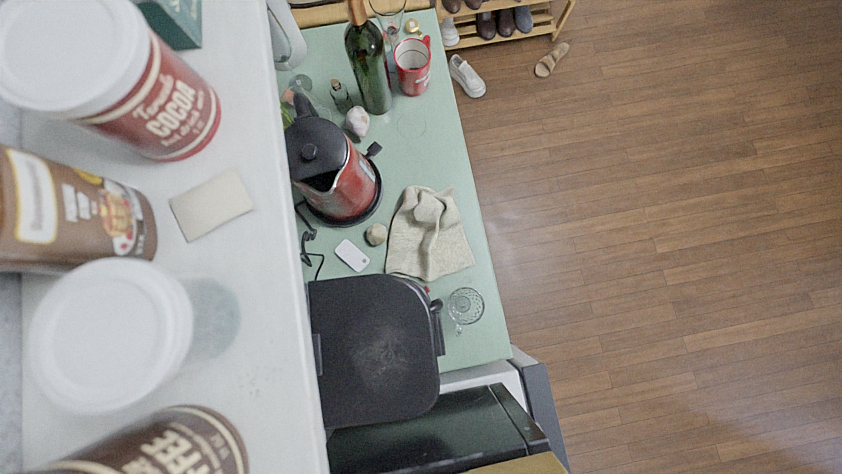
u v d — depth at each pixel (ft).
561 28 5.866
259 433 0.760
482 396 1.982
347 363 1.304
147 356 0.566
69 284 0.580
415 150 2.432
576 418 4.839
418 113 2.479
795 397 4.909
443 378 2.392
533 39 5.827
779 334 5.053
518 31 5.554
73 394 0.552
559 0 5.957
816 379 4.952
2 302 0.773
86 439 0.755
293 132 1.674
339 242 2.319
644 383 4.924
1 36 0.604
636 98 5.661
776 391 4.920
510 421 1.593
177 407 0.739
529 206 5.343
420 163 2.416
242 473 0.716
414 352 1.313
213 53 0.913
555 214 5.325
